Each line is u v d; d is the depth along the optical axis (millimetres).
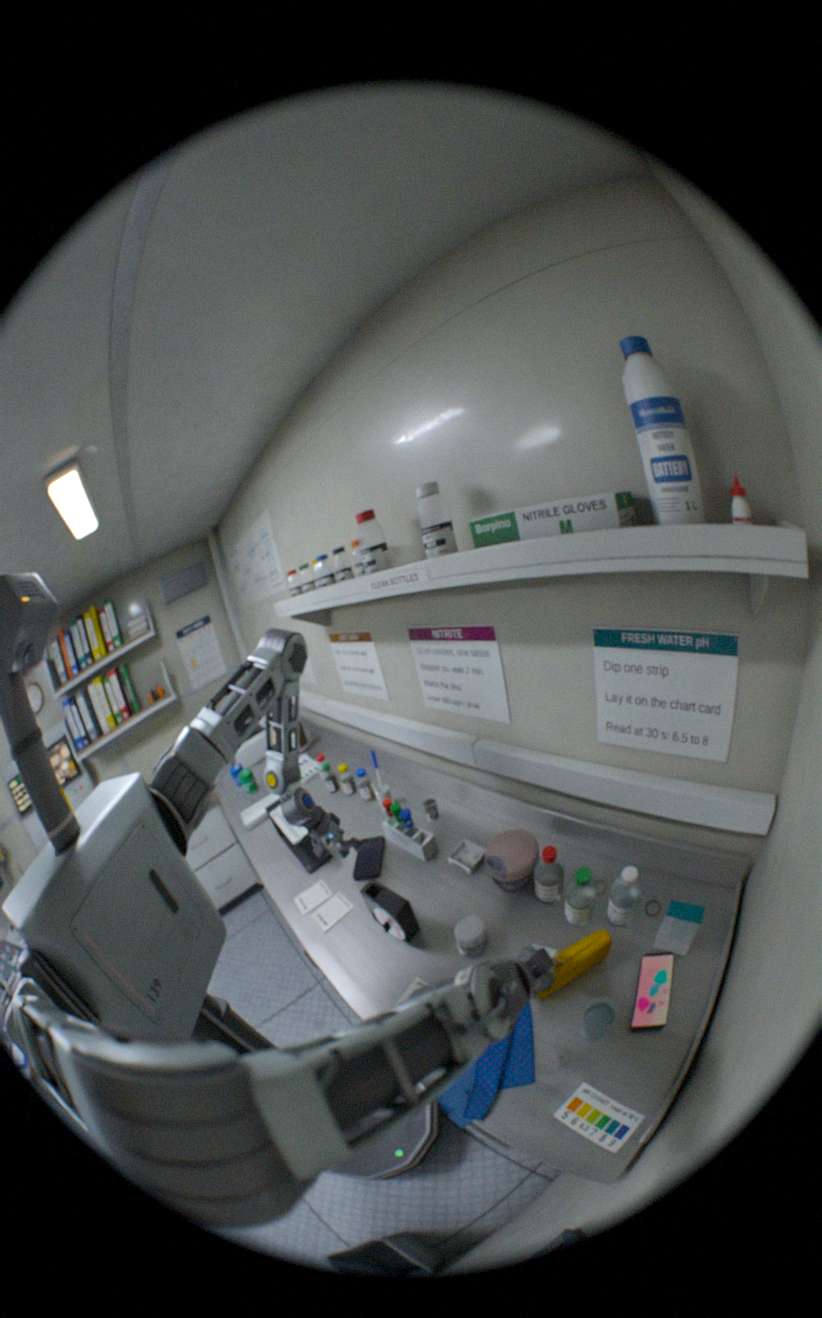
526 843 697
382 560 758
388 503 828
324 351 703
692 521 287
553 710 692
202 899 424
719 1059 110
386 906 657
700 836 475
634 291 235
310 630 1413
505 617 705
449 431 620
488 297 414
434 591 828
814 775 169
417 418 660
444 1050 169
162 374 452
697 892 456
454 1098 321
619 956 451
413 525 797
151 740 2005
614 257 216
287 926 1805
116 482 735
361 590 744
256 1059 103
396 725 1104
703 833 469
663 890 515
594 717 619
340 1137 76
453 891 760
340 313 555
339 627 1224
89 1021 130
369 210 253
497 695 793
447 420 612
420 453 696
